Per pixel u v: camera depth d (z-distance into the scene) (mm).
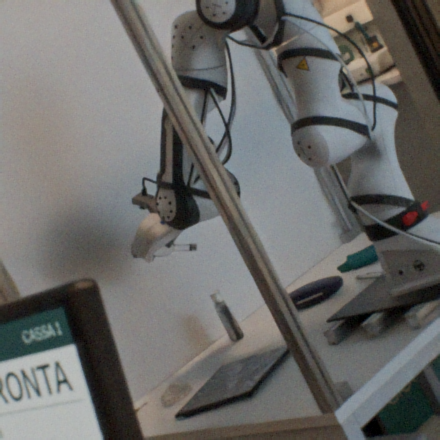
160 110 2918
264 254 1978
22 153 2650
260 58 3155
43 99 2713
